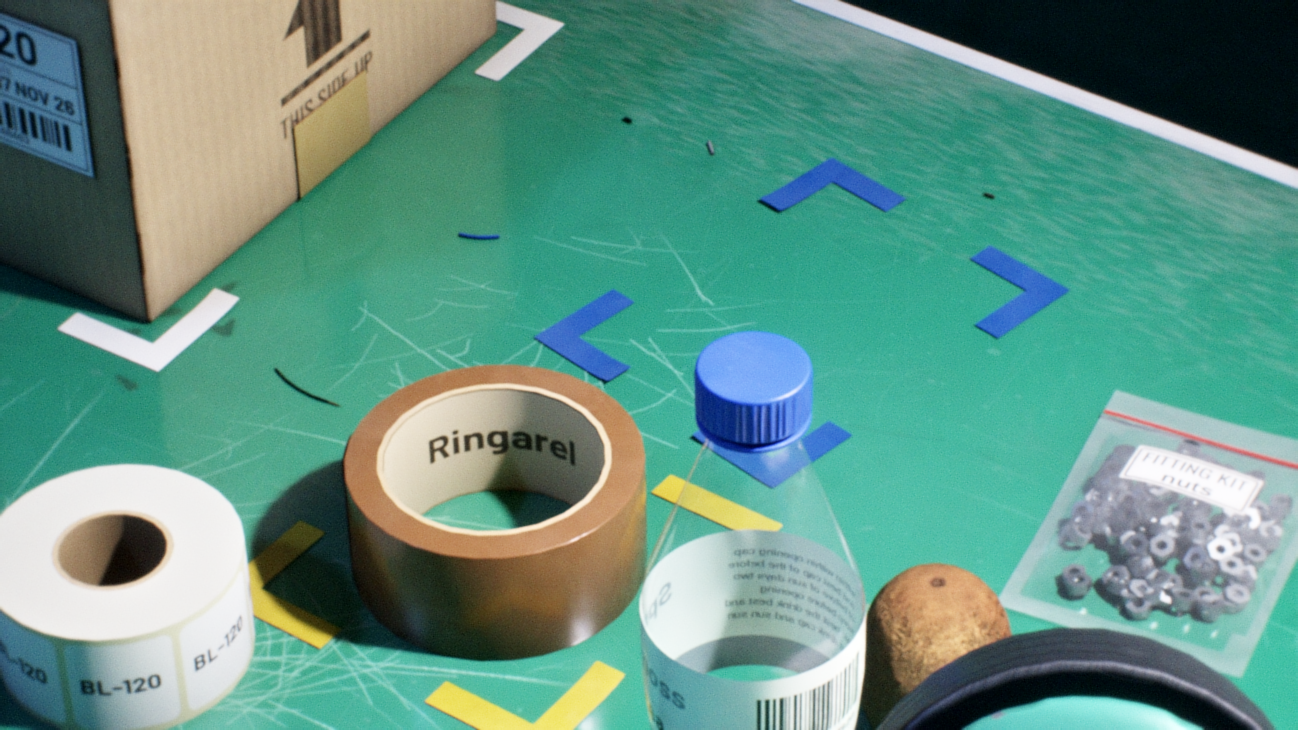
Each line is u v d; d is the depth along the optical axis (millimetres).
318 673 1257
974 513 1317
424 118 1519
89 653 1211
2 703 1248
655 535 1311
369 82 1489
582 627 1263
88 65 1344
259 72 1417
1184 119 2903
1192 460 1319
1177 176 1477
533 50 1556
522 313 1414
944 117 1512
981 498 1323
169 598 1222
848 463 1340
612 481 1260
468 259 1442
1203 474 1311
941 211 1461
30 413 1371
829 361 1387
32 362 1396
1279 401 1363
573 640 1264
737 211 1463
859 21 1570
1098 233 1447
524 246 1448
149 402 1375
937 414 1361
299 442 1355
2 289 1432
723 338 1035
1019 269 1428
